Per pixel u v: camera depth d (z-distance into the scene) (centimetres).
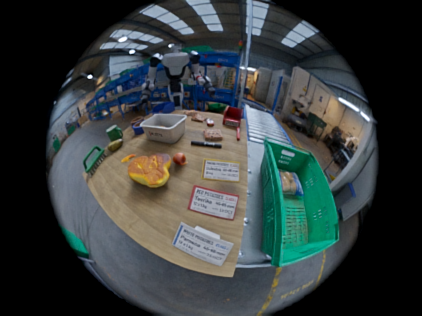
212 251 15.7
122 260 35.5
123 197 22.9
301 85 200.2
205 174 31.9
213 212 23.5
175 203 24.9
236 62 119.9
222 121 64.3
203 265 14.0
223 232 20.3
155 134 40.9
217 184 30.5
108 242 42.6
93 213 56.8
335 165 167.4
